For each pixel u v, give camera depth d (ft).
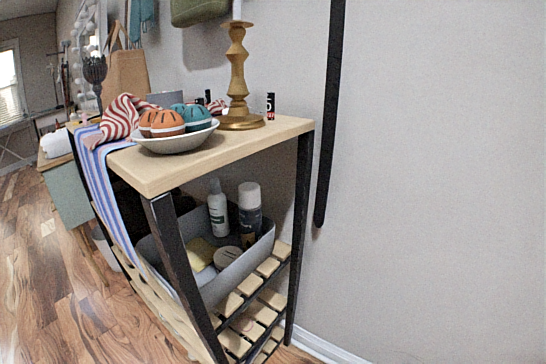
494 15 0.581
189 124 0.750
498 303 1.009
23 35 6.222
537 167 0.697
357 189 1.432
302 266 2.045
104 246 3.186
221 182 2.281
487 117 0.811
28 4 4.936
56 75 9.108
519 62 0.599
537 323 0.799
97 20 2.307
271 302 2.166
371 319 1.784
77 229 2.606
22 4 4.598
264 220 1.755
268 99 1.196
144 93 1.881
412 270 1.381
